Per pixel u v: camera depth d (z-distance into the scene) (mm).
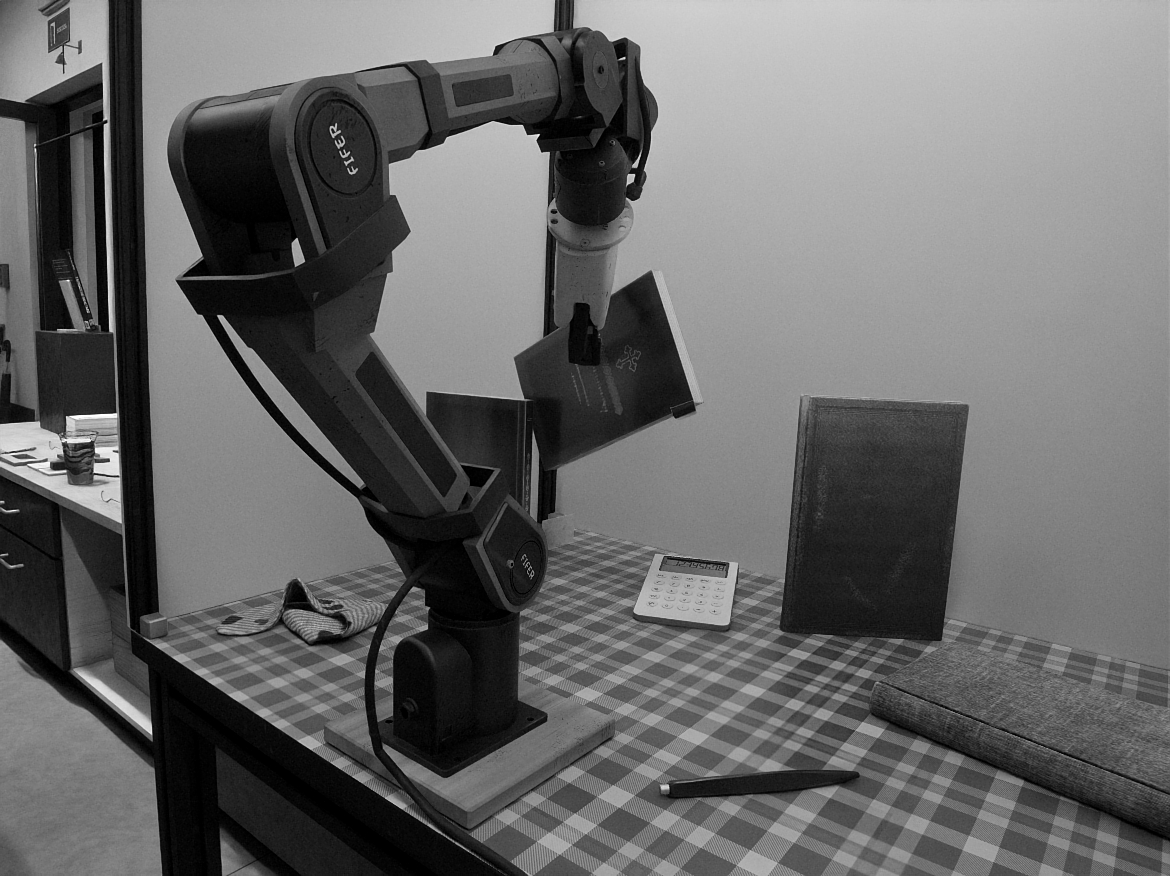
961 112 776
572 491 1141
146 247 684
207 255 369
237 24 721
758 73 907
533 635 742
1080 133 713
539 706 574
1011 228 757
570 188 603
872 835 458
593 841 445
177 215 701
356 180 345
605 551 1032
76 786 1686
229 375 760
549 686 638
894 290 833
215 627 725
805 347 902
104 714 2002
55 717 1970
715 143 950
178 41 681
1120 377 711
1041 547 765
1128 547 718
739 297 948
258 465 796
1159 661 709
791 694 639
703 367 988
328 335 360
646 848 440
